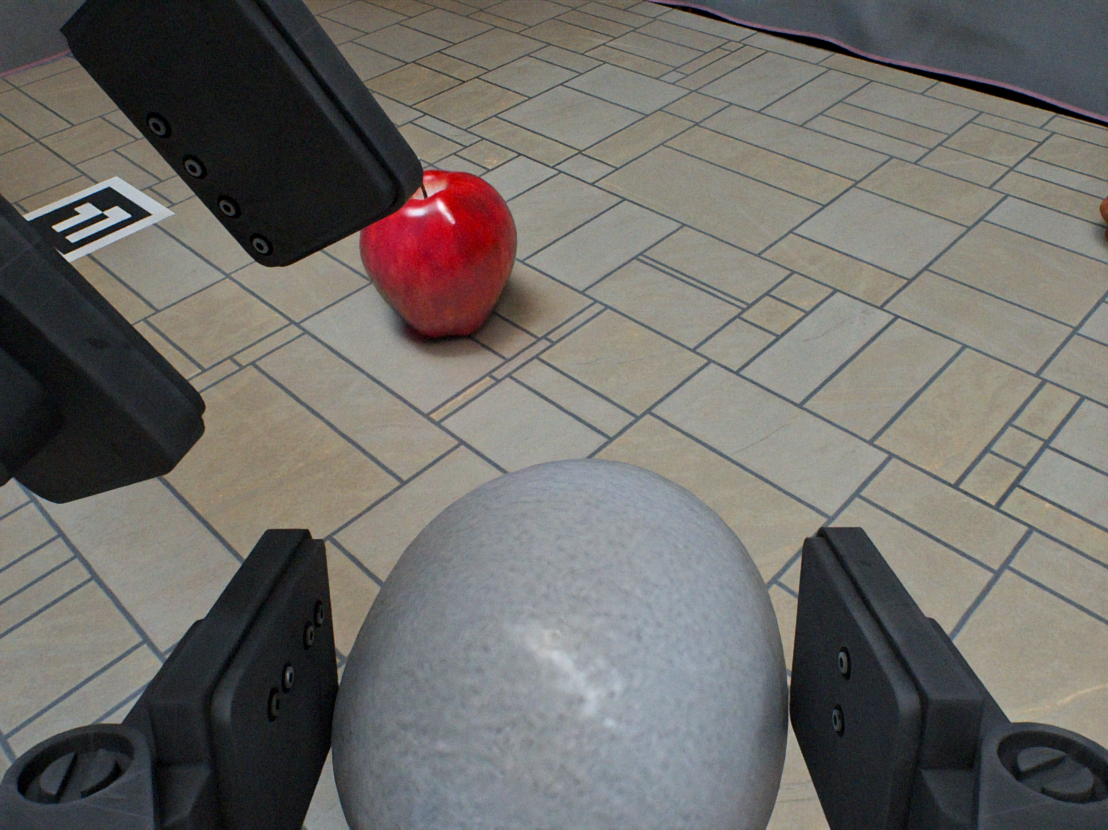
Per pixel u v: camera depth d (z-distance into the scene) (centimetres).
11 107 75.1
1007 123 64.5
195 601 37.3
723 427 43.3
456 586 11.4
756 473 41.1
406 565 12.8
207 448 44.0
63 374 8.0
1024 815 7.4
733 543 13.3
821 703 11.4
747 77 72.3
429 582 11.8
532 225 57.5
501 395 45.8
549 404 45.1
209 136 11.5
